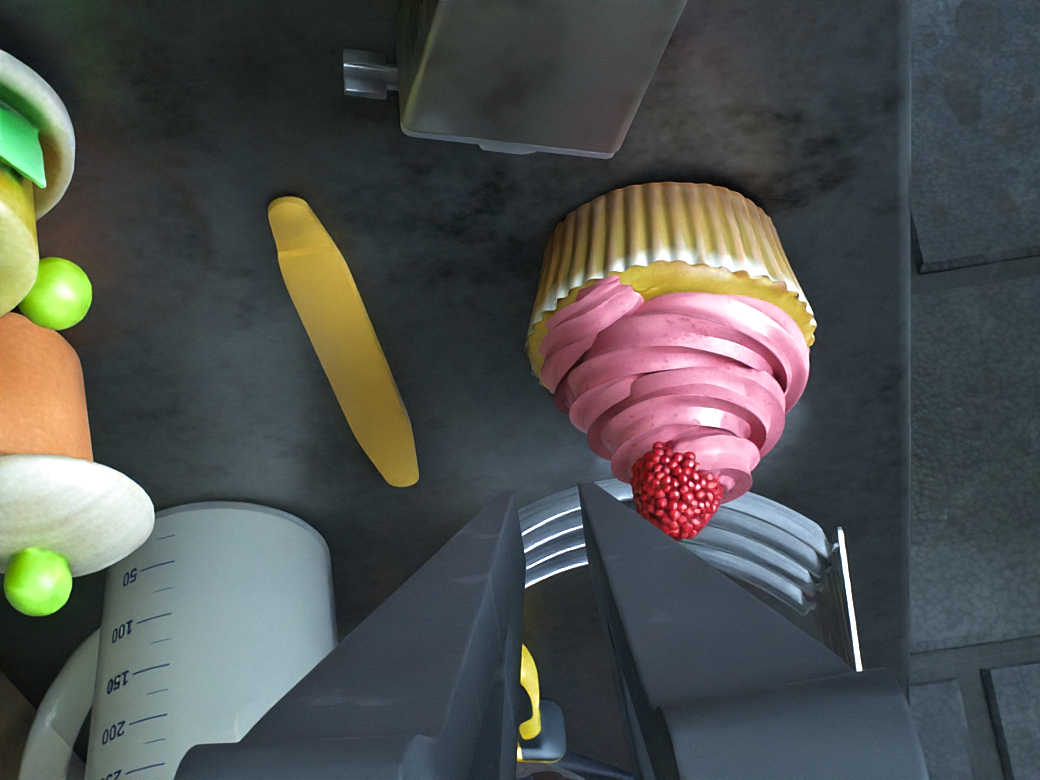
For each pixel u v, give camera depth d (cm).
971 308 95.1
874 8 41.1
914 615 87.0
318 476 54.7
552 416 53.1
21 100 39.6
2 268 39.8
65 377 47.0
